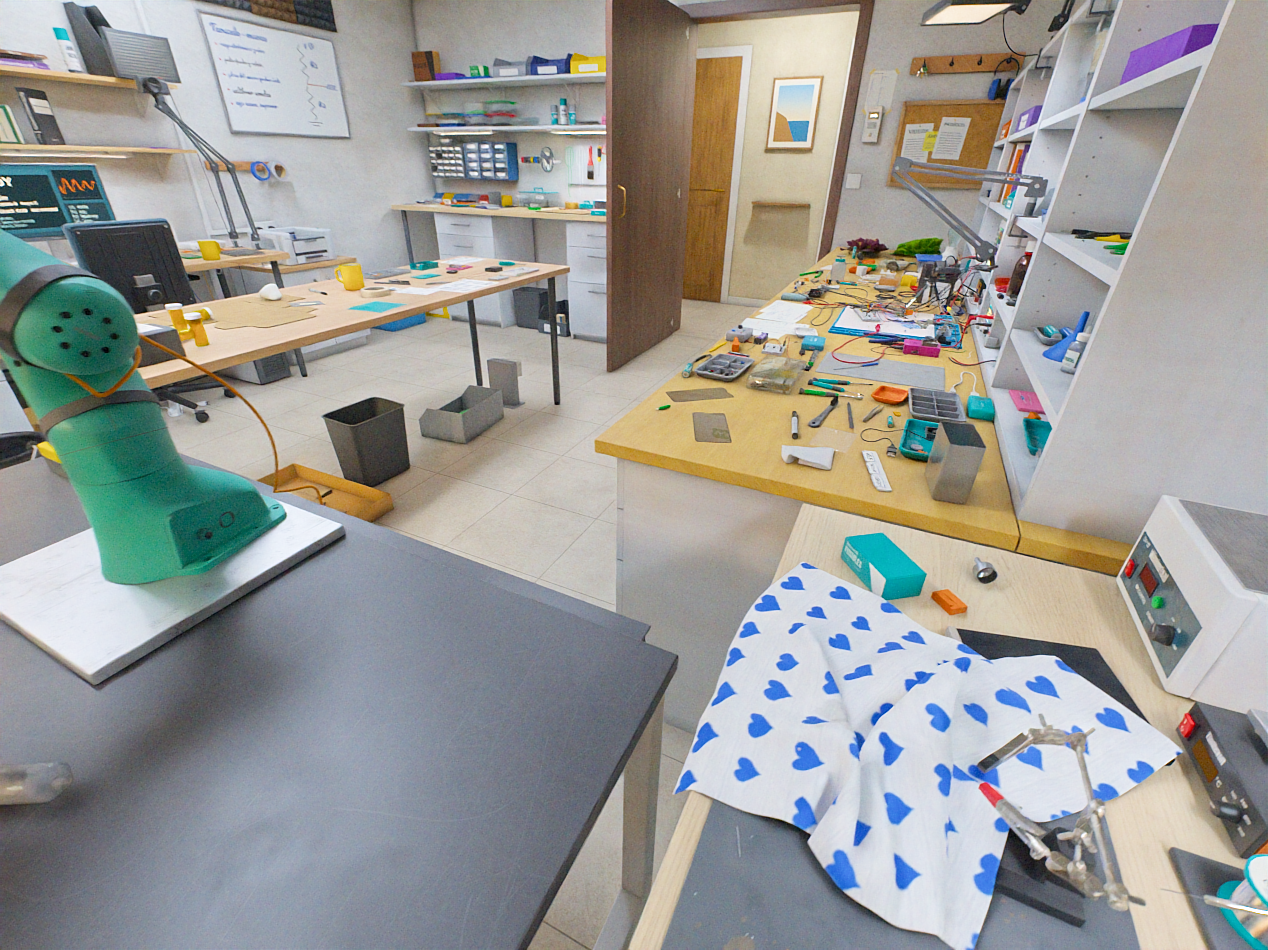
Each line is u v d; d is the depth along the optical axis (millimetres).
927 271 2136
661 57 3361
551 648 667
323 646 664
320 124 3939
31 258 558
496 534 2072
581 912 1029
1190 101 595
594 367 3798
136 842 471
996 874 402
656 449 1030
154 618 676
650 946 374
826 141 4692
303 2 3643
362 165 4306
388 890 443
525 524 2132
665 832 1154
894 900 391
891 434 1104
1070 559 787
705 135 5044
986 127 3209
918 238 3317
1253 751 459
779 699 543
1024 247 1534
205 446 2668
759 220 5176
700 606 1167
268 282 3487
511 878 452
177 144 3232
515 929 422
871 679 545
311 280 3639
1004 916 390
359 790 513
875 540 726
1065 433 767
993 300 1570
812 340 1622
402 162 4623
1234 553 547
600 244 3944
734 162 5045
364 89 4185
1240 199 604
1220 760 461
